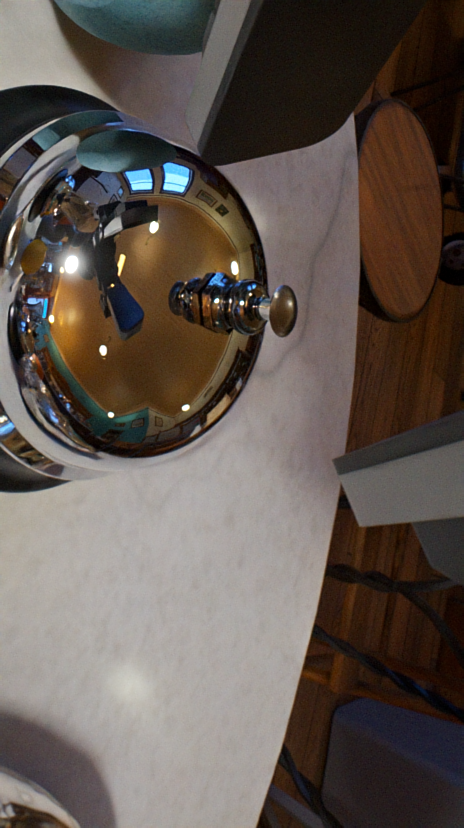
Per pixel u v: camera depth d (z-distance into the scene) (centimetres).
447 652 199.4
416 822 130.4
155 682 14.6
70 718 12.9
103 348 9.2
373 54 7.4
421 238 99.5
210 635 16.1
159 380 9.5
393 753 139.2
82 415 9.3
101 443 9.6
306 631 19.1
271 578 18.1
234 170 18.5
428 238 101.4
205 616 16.0
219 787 15.8
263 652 17.6
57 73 14.4
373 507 5.7
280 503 18.7
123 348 9.2
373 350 183.1
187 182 10.6
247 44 6.6
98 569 13.8
